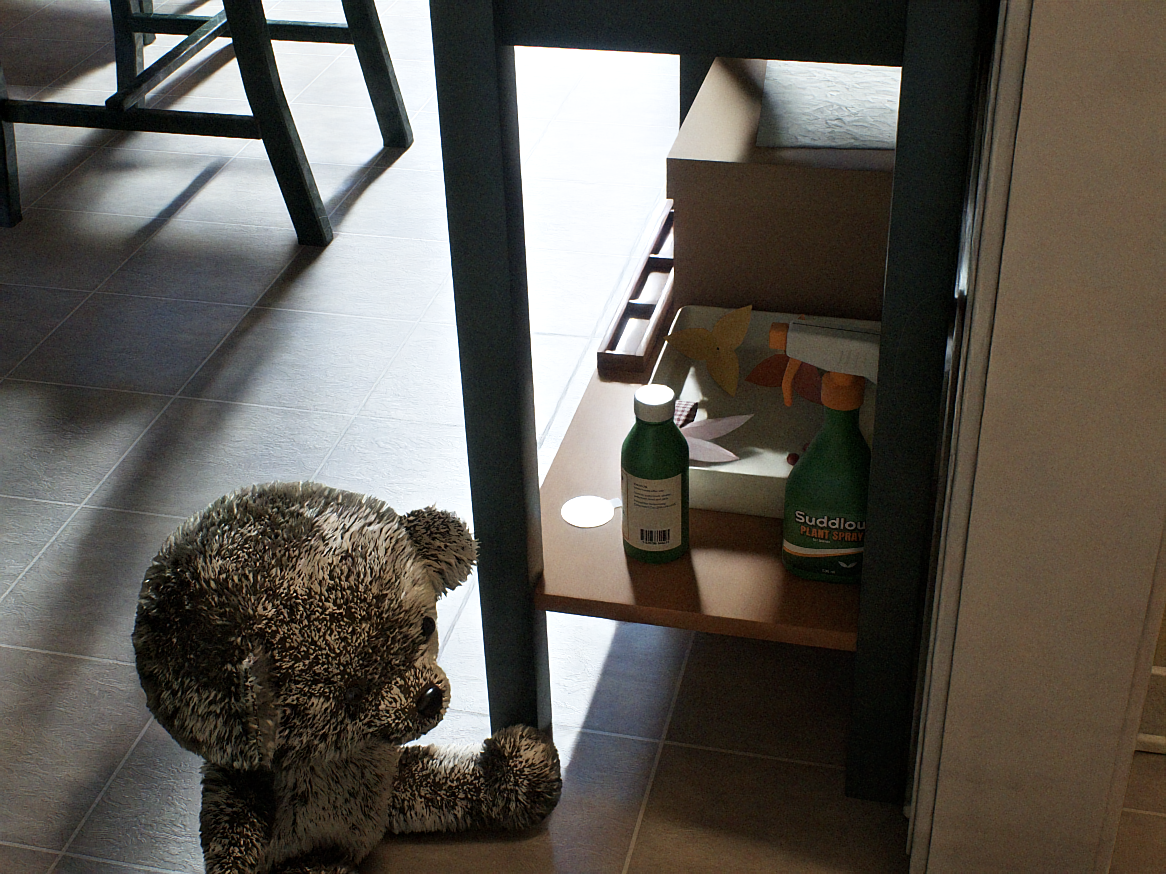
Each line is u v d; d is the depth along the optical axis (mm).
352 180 2444
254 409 1901
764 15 1023
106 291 2164
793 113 1657
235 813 1160
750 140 1605
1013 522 1059
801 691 1466
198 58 2914
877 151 1573
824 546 1300
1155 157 907
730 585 1325
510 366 1198
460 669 1505
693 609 1301
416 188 2413
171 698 1121
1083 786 1167
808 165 1550
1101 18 873
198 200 2400
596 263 2190
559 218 2311
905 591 1224
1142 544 1045
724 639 1530
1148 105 892
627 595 1318
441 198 2380
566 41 1064
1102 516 1041
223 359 2002
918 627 1536
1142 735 1382
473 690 1480
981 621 1109
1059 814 1186
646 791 1368
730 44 1038
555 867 1301
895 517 1190
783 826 1330
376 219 2327
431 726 1154
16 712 1474
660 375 1552
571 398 1901
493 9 1052
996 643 1116
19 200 2342
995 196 950
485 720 1446
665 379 1581
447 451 1814
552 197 2372
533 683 1368
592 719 1443
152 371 1982
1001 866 1228
